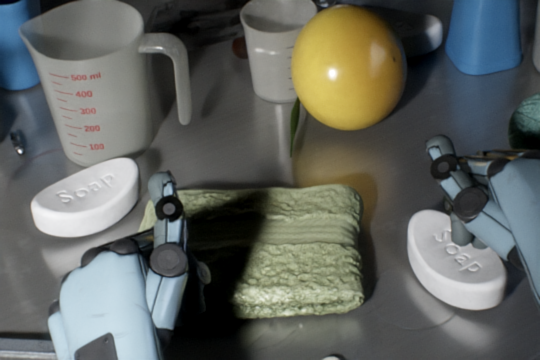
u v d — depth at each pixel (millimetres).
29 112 1003
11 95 1025
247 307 780
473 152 919
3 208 901
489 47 988
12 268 846
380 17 917
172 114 987
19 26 976
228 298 776
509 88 985
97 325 657
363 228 856
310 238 809
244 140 951
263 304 776
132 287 659
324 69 885
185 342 777
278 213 831
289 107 984
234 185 906
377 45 892
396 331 773
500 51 994
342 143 939
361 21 897
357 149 932
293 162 924
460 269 779
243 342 774
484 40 983
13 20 969
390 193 886
